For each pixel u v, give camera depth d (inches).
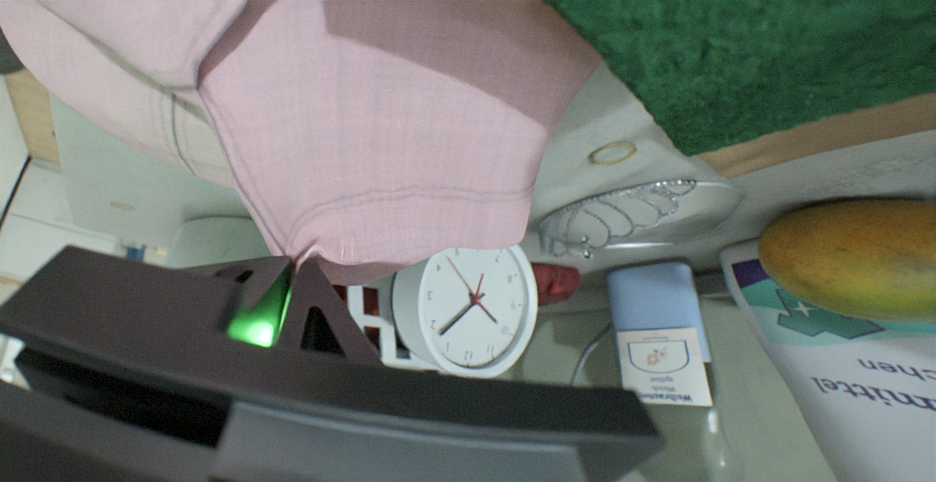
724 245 10.01
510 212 4.20
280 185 3.64
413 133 3.72
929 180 5.42
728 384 11.59
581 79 3.49
